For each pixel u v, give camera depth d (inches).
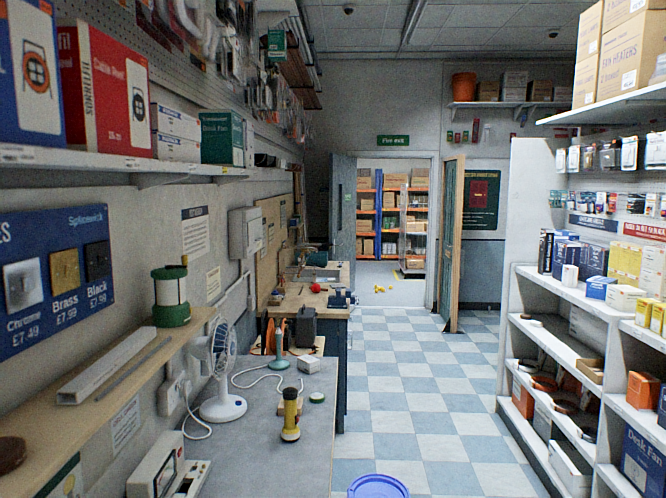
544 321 118.45
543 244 111.17
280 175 151.82
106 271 40.90
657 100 80.97
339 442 116.48
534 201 121.66
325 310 116.89
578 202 101.05
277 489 48.15
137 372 36.82
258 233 98.70
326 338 116.84
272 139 133.53
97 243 39.39
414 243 395.40
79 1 37.87
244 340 103.22
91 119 28.79
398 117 222.92
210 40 51.86
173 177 48.41
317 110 223.99
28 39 23.00
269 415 63.26
